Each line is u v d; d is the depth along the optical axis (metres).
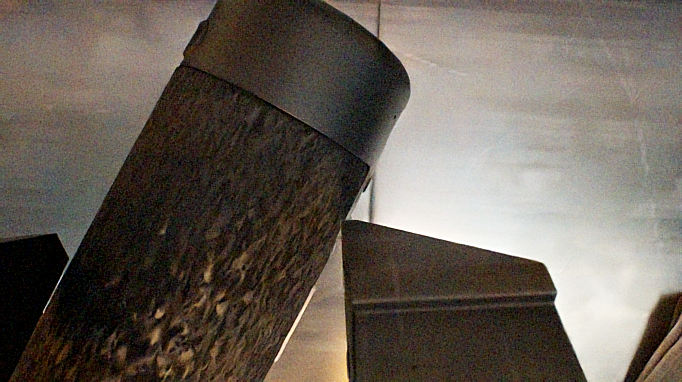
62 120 0.208
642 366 0.211
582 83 0.216
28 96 0.208
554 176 0.213
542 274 0.066
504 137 0.214
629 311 0.212
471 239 0.211
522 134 0.214
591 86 0.216
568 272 0.212
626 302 0.212
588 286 0.212
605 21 0.217
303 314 0.207
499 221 0.212
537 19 0.216
